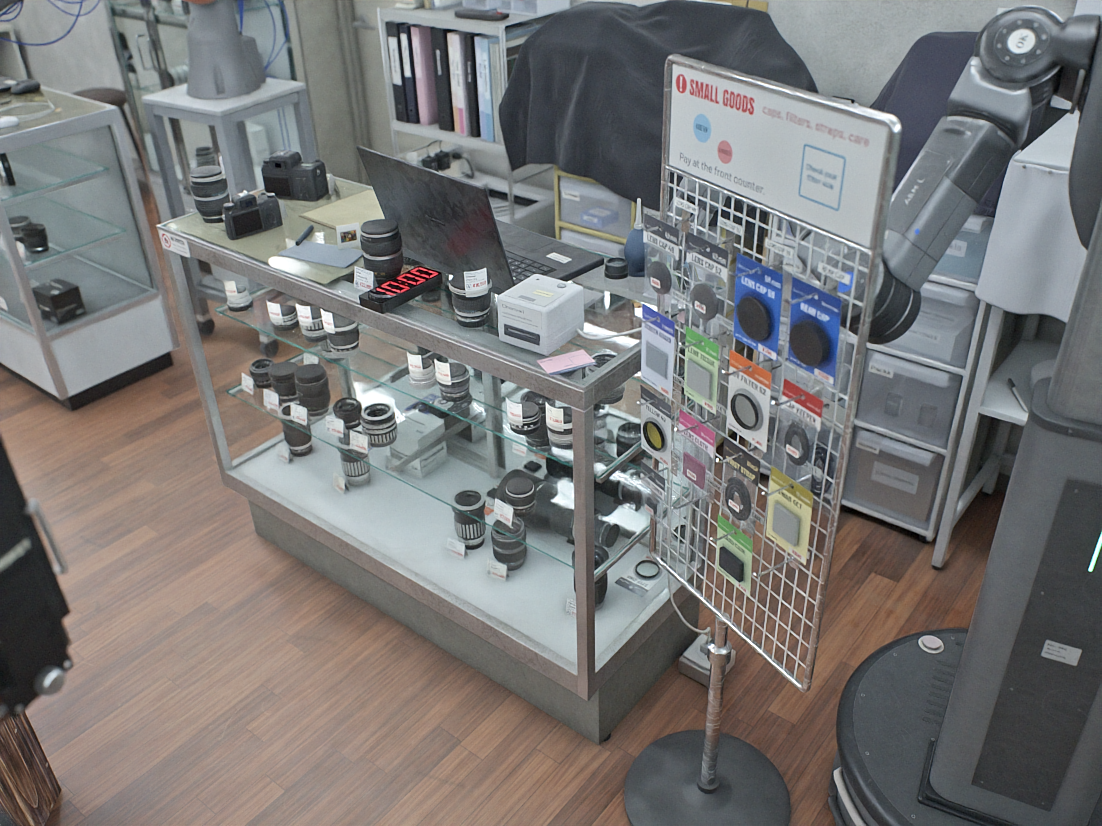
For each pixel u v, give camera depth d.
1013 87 1.237
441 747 2.096
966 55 2.198
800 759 2.043
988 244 2.069
